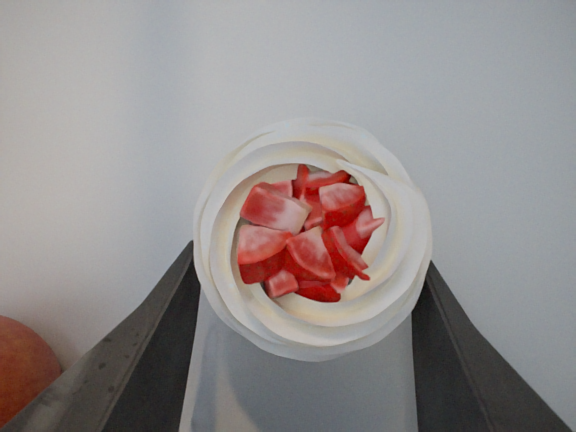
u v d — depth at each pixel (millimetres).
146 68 156
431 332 103
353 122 149
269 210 97
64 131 155
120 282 146
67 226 150
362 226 95
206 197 112
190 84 154
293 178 107
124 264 147
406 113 148
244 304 101
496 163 144
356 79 151
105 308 145
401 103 149
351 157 105
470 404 81
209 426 138
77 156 153
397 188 93
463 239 141
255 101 152
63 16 161
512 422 75
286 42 154
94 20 160
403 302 100
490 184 143
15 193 153
